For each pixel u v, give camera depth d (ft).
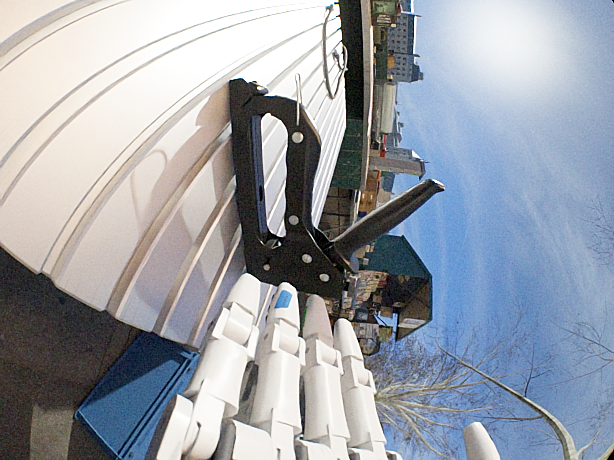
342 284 0.625
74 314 1.588
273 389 0.179
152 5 0.199
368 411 0.216
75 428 1.089
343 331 0.362
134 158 0.298
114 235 0.269
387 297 15.723
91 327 1.798
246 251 0.670
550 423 4.126
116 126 0.237
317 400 0.203
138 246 0.354
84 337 1.675
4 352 0.579
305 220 0.581
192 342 0.477
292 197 0.557
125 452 1.096
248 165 0.542
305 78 0.943
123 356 2.187
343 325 0.378
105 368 1.890
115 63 0.198
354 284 0.626
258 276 0.701
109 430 1.247
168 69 0.292
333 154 1.883
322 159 1.509
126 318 0.292
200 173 0.447
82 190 0.207
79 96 0.184
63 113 0.169
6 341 0.649
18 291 0.927
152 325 0.350
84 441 1.113
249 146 0.524
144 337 2.566
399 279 13.323
